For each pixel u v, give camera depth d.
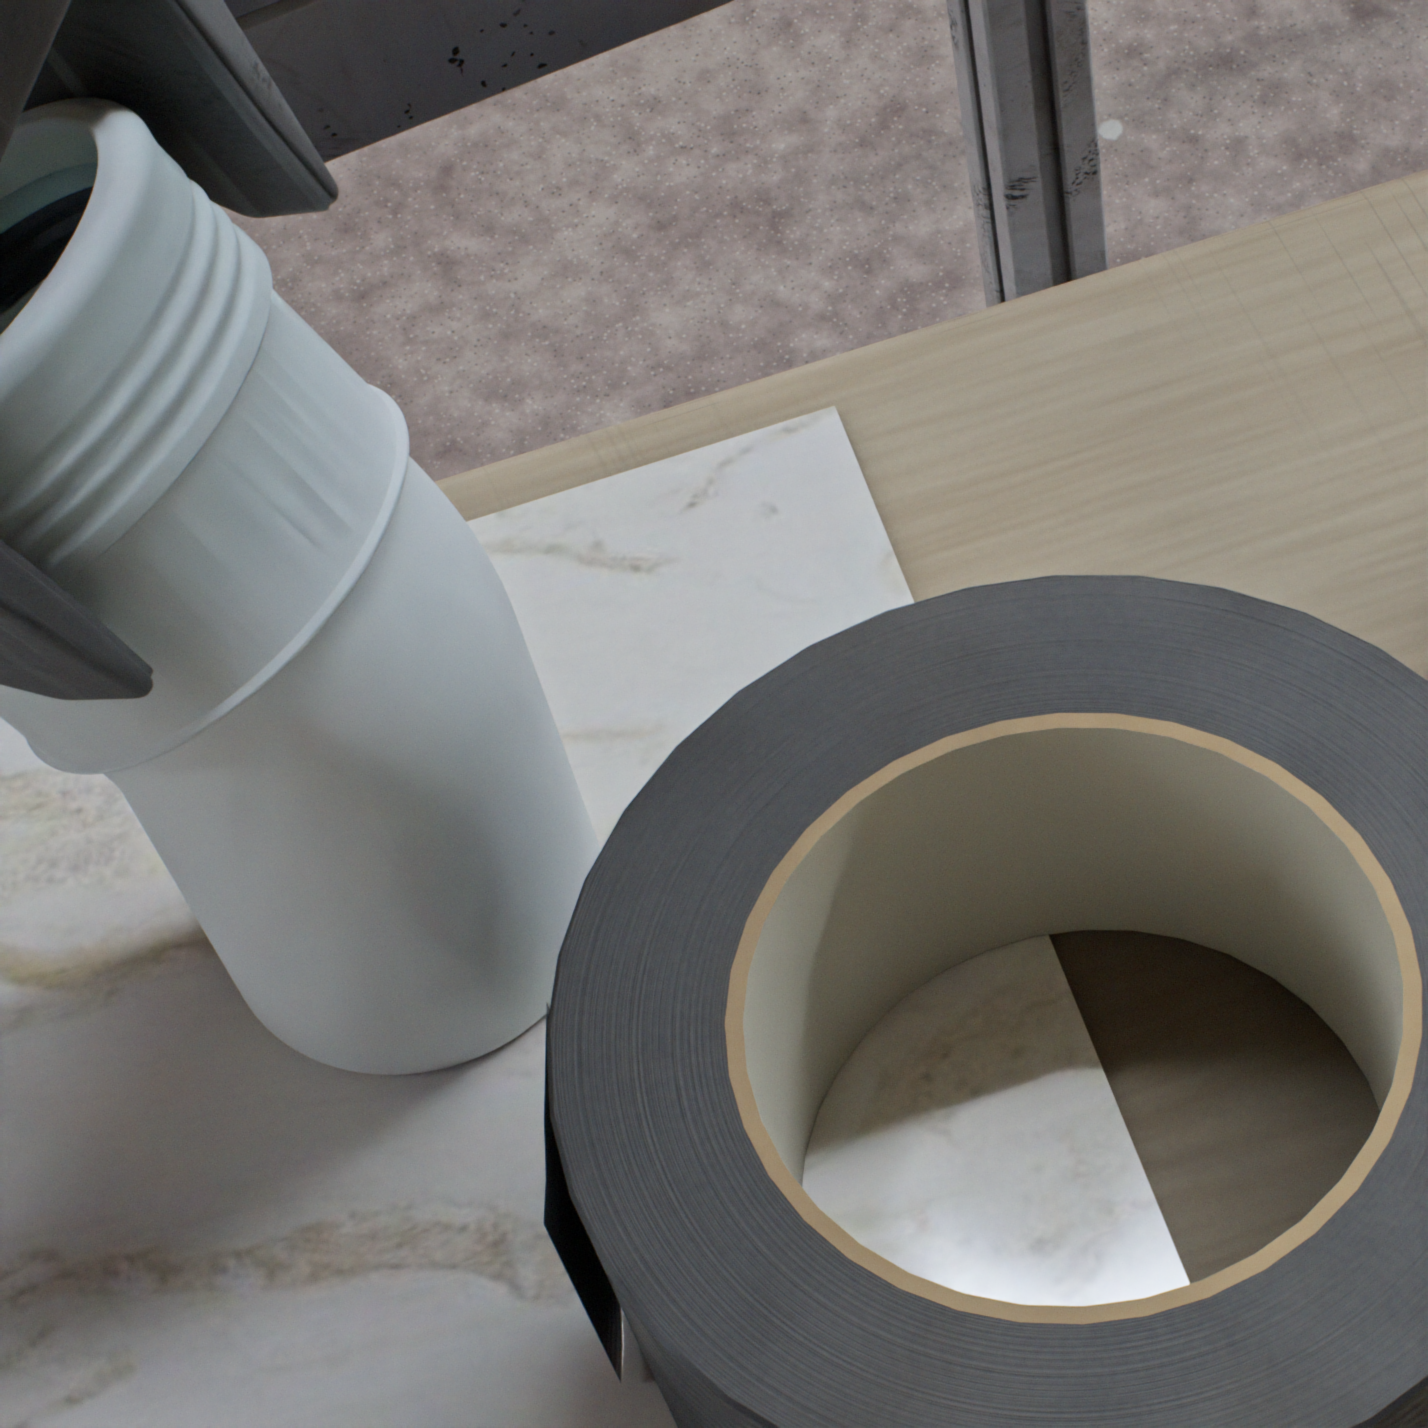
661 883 0.377
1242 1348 0.342
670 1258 0.353
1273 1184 0.405
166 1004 0.432
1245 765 0.378
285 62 0.531
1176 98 1.701
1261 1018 0.417
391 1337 0.405
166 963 0.435
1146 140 1.688
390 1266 0.409
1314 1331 0.342
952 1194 0.407
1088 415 0.468
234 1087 0.424
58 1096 0.426
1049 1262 0.401
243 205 0.369
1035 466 0.465
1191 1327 0.344
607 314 1.663
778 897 0.375
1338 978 0.400
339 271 1.695
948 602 0.393
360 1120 0.420
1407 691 0.381
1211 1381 0.341
